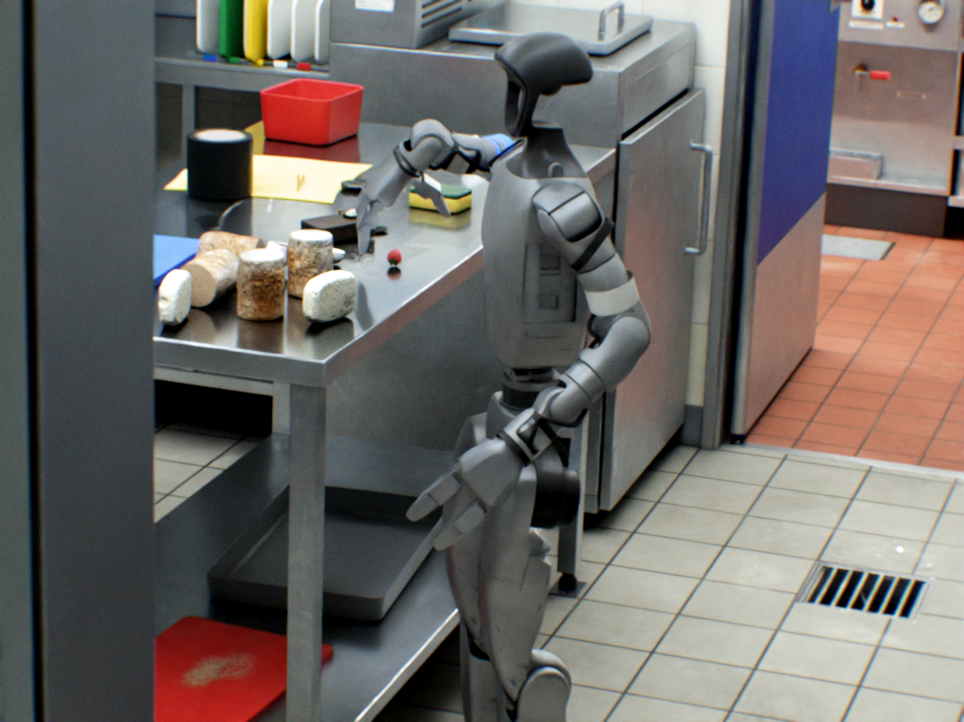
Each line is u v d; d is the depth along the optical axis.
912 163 8.039
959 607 5.145
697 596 5.155
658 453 5.978
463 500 3.955
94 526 1.296
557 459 3.768
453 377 5.461
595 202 3.599
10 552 1.211
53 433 1.238
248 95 6.155
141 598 1.363
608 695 4.688
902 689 4.756
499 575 3.750
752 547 5.424
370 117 5.358
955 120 7.845
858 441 6.111
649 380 5.616
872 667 4.848
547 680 3.826
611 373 3.623
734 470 5.884
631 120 5.293
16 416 1.199
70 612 1.282
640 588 5.185
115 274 1.281
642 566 5.300
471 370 5.443
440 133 3.941
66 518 1.264
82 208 1.237
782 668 4.830
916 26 7.804
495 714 4.092
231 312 3.777
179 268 3.980
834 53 6.560
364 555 4.622
